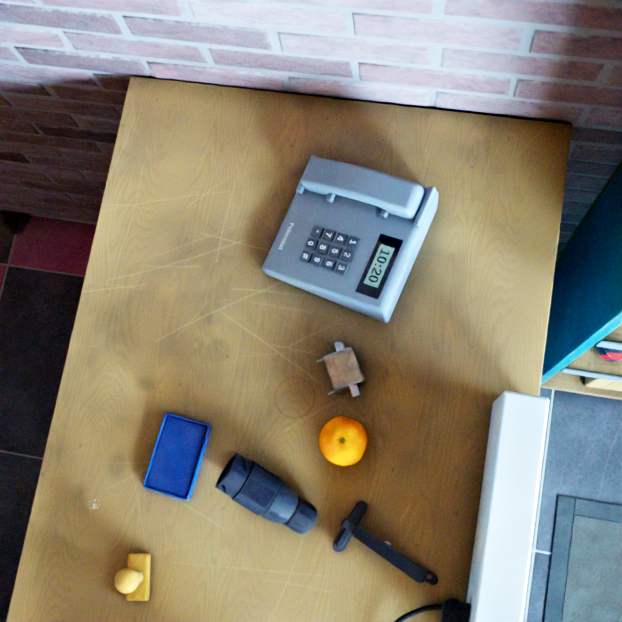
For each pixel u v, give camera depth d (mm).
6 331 2277
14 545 2155
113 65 1304
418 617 1107
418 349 1179
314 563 1137
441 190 1222
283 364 1198
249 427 1185
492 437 1078
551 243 1187
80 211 2213
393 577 1121
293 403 1185
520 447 1010
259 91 1289
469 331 1175
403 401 1167
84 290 1257
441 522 1128
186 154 1282
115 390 1220
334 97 1284
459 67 1124
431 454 1147
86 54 1287
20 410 2227
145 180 1282
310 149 1259
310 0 1026
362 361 1185
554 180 1205
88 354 1236
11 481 2190
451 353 1172
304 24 1086
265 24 1102
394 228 1150
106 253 1265
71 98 1467
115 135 1605
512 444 1011
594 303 1350
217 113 1290
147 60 1273
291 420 1180
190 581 1152
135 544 1171
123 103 1449
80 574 1172
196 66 1262
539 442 1008
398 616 1110
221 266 1239
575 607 1960
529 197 1204
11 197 2195
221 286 1232
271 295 1221
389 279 1130
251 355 1206
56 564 1179
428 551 1122
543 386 1959
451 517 1128
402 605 1112
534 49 1045
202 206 1262
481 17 1001
